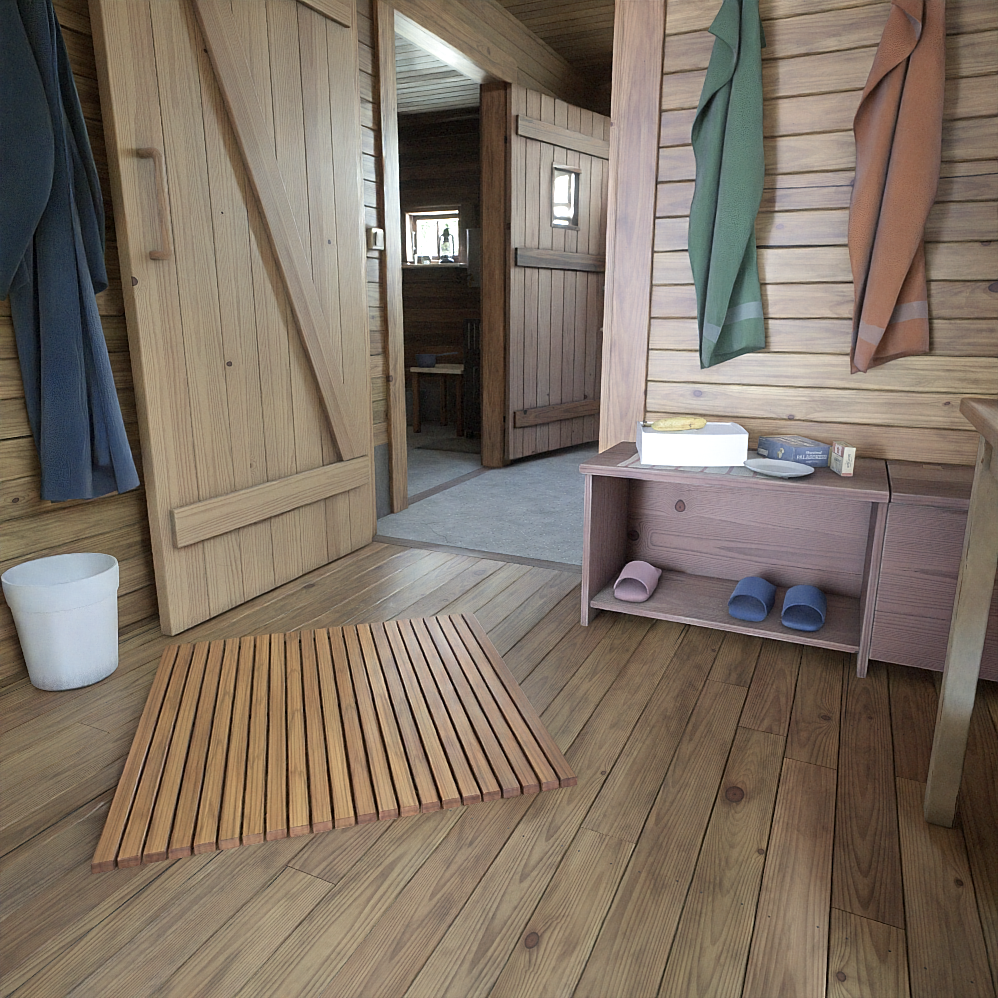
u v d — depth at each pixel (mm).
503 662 1815
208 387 2000
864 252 1843
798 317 2034
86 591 1669
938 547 1658
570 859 1193
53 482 1677
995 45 1740
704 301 2075
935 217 1856
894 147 1758
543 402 4269
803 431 2088
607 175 4403
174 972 995
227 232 2005
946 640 1692
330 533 2544
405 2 2887
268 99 2090
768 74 1942
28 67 1516
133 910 1093
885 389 1983
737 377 2132
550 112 3925
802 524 2121
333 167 2367
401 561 2601
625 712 1629
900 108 1738
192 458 1976
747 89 1841
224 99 1945
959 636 1200
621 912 1090
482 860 1190
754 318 2011
